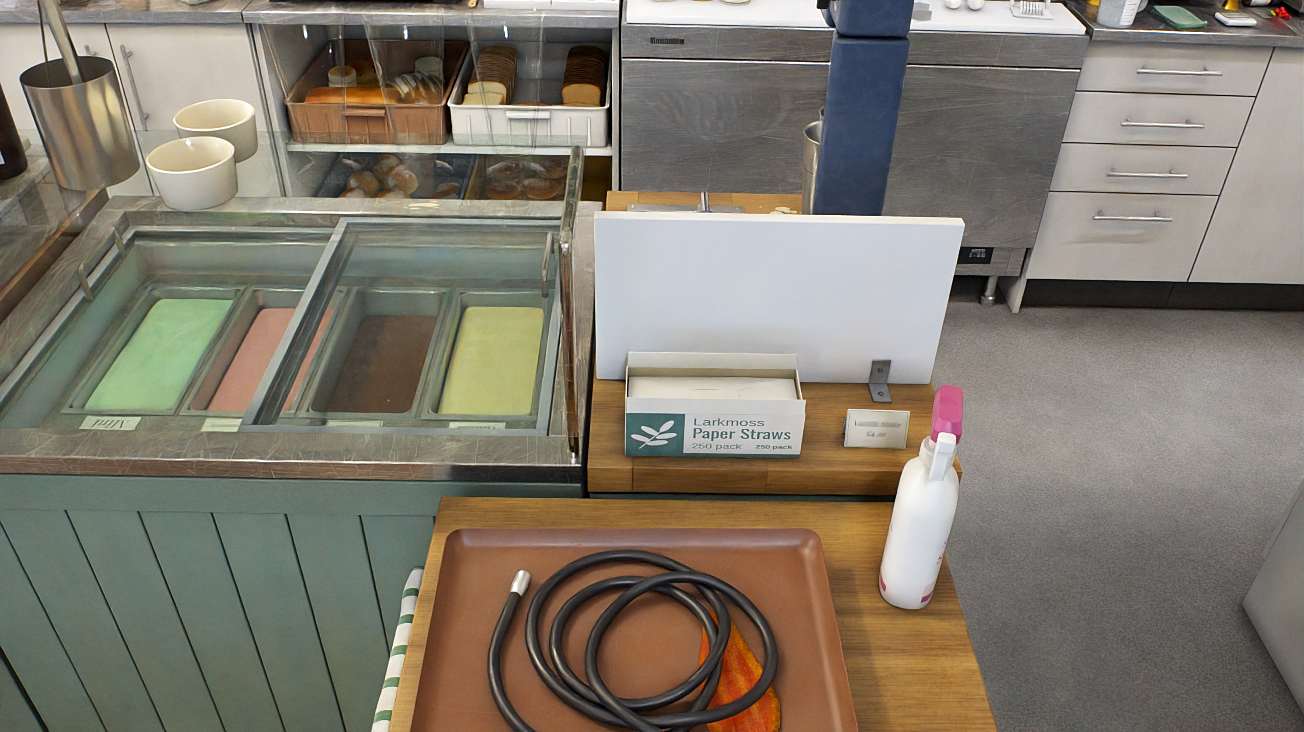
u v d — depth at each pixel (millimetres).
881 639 1087
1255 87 2729
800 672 1023
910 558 1072
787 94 2717
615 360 1348
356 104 2812
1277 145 2830
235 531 1336
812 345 1335
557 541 1147
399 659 1184
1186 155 2849
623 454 1251
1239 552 2399
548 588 1088
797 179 2864
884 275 1272
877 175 1375
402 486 1283
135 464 1261
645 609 1082
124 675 1519
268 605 1423
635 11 2627
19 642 1474
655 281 1276
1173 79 2717
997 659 2145
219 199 1104
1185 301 3216
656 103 2731
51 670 1512
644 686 1006
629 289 1283
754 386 1265
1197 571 2349
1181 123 2758
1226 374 2958
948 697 1030
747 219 1227
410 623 1226
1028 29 2621
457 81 2955
